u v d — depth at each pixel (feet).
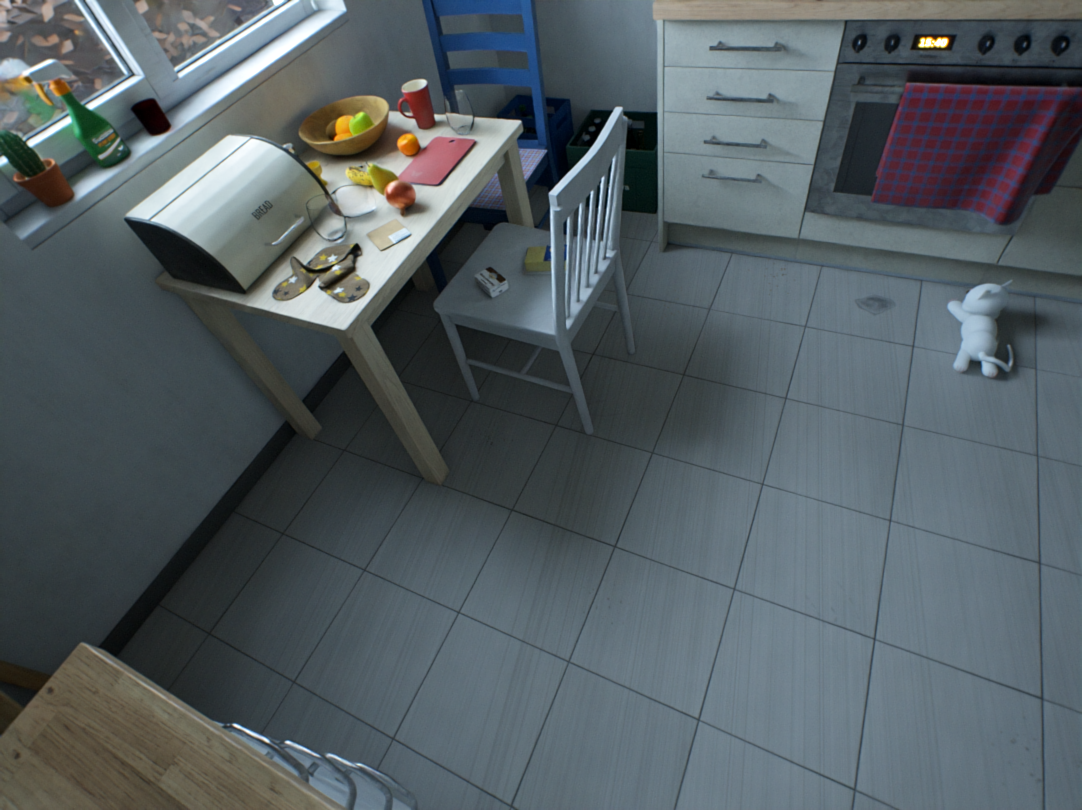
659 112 6.412
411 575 5.573
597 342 7.047
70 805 2.048
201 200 4.551
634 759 4.375
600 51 8.075
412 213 4.985
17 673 4.628
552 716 4.640
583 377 6.743
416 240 4.731
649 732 4.466
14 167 4.154
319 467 6.552
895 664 4.485
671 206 7.265
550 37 8.218
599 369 6.779
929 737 4.173
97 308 4.697
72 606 5.095
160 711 2.200
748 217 6.934
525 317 5.336
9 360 4.256
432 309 7.905
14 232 4.227
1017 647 4.424
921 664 4.457
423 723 4.760
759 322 6.829
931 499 5.224
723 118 6.170
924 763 4.087
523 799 4.332
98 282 4.657
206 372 5.709
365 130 5.600
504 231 6.201
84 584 5.142
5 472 4.403
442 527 5.837
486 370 7.055
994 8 4.524
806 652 4.631
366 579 5.623
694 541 5.335
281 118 5.770
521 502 5.868
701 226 7.555
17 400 4.360
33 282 4.271
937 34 4.835
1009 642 4.452
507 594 5.310
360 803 3.158
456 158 5.387
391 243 4.740
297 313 4.395
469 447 6.392
